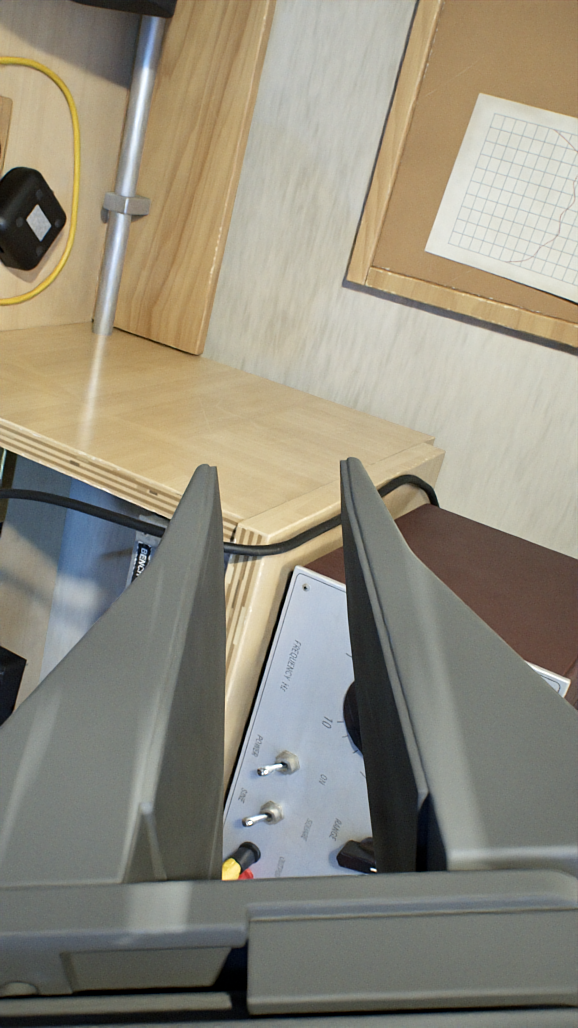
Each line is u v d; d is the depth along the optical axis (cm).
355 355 79.7
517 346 73.3
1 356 72.3
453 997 8.0
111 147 81.0
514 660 11.2
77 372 72.5
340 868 57.6
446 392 76.8
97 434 61.2
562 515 74.9
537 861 9.0
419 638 11.6
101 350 79.4
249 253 81.8
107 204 79.8
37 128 73.5
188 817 11.9
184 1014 8.7
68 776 10.1
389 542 13.3
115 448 59.6
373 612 12.2
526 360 73.2
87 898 8.8
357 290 78.1
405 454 69.7
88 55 74.9
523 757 10.0
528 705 10.6
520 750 10.0
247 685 57.8
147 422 65.3
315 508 56.7
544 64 66.5
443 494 79.1
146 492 56.5
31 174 72.3
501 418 75.3
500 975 8.1
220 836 14.6
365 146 74.9
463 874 8.8
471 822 9.3
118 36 76.7
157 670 11.4
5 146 68.6
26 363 72.0
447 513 69.1
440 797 9.6
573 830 9.2
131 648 11.7
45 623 100.8
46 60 71.7
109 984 9.3
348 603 15.3
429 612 12.0
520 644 51.6
